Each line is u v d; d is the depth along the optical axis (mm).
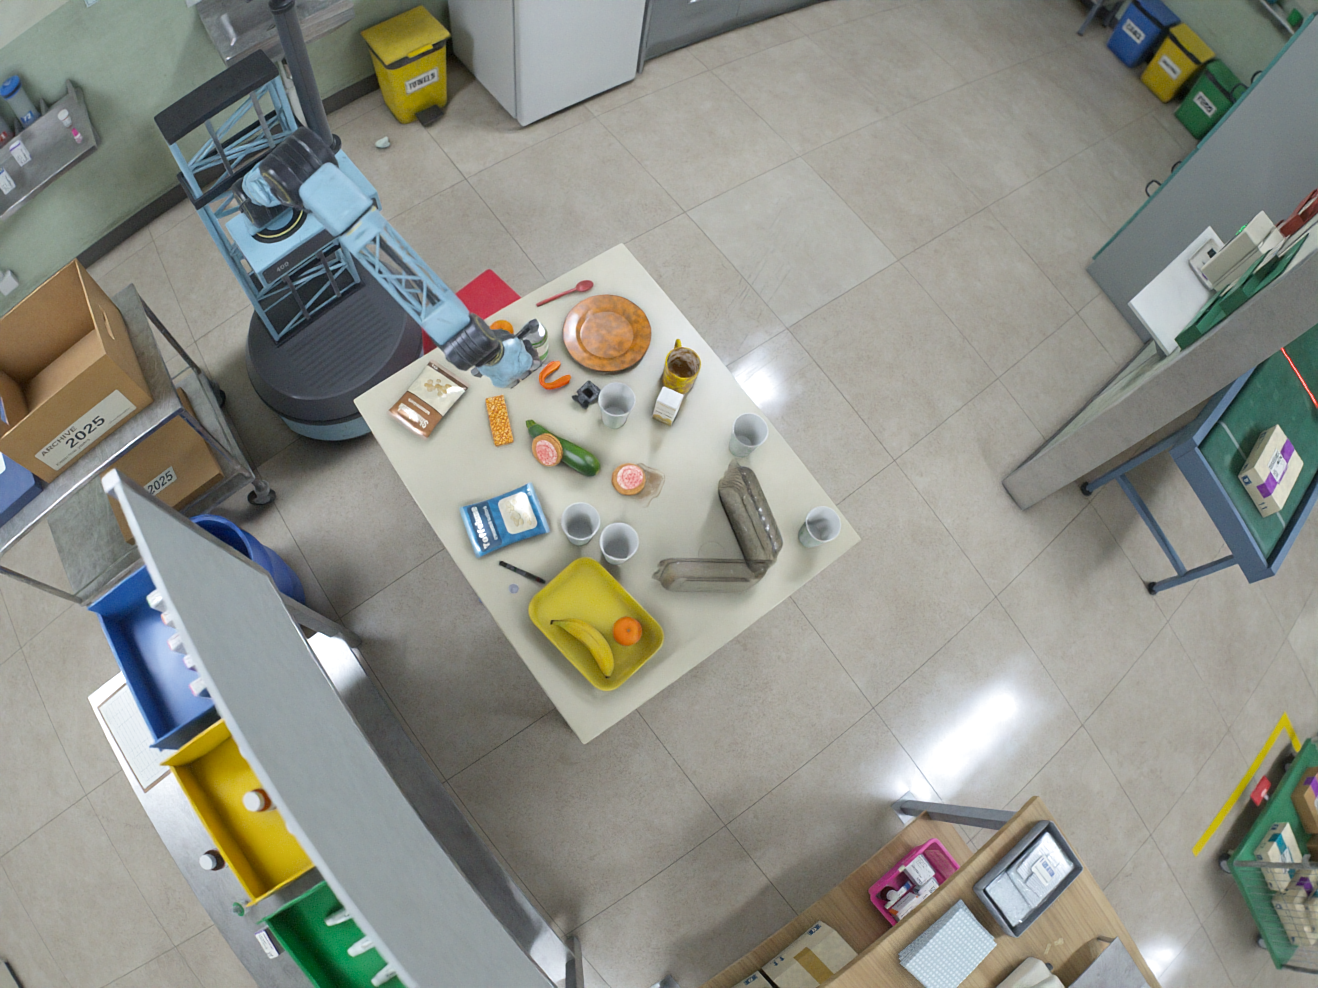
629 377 1920
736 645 2499
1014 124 3369
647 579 1780
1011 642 2588
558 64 2749
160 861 2066
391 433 1820
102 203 2466
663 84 3170
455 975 955
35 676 2178
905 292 2962
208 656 930
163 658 1226
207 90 1439
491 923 1362
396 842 1197
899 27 3497
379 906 903
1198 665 2633
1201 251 2176
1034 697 2536
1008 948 1529
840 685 2491
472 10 2664
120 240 2694
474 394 1868
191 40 2159
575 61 2790
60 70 1828
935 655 2550
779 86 3239
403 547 2483
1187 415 2975
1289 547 1915
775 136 3137
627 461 1857
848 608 2569
